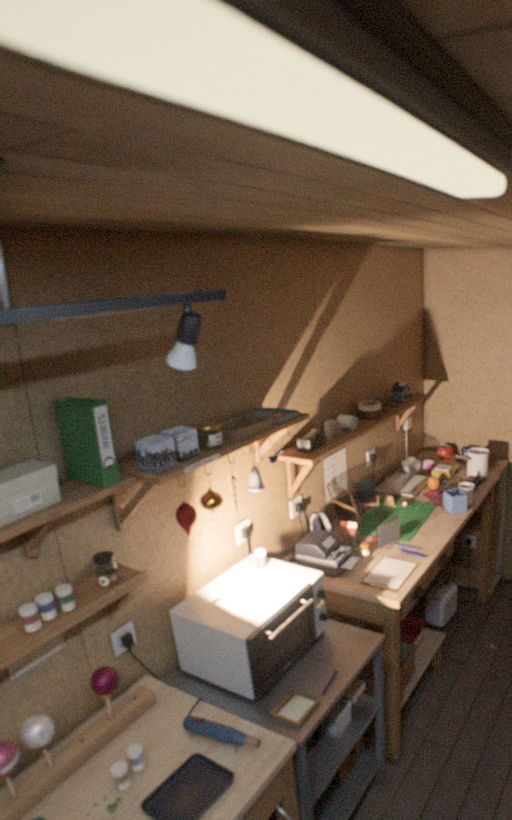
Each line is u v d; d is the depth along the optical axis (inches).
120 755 54.21
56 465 53.37
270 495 88.38
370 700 82.06
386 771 89.53
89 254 53.82
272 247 81.37
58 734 55.62
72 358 53.73
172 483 68.68
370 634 78.86
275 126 12.48
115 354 58.59
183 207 42.12
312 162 27.54
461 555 148.66
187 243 65.99
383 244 112.86
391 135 14.23
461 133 18.32
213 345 72.72
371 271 110.99
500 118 19.65
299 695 66.39
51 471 47.65
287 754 55.29
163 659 69.61
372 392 117.56
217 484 76.56
